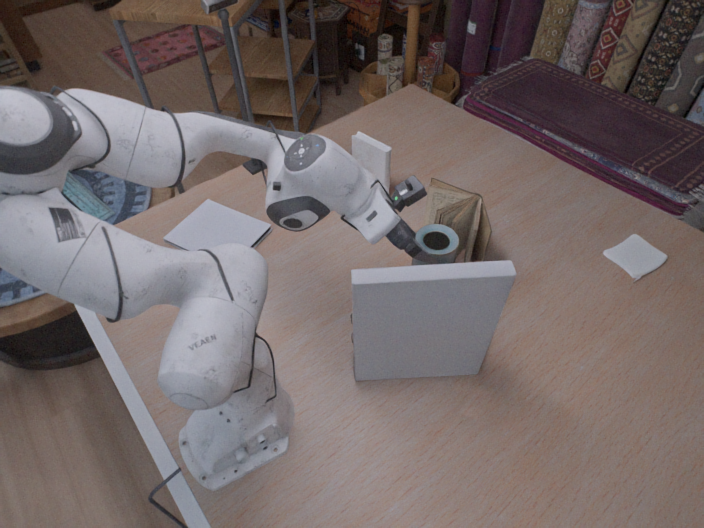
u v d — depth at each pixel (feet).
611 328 3.310
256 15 10.287
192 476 2.774
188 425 2.761
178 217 4.289
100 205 5.909
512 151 4.714
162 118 2.180
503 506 2.594
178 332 1.951
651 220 3.990
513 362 3.169
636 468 2.694
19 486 5.224
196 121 2.323
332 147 2.285
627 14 6.015
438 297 2.450
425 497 2.641
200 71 11.550
